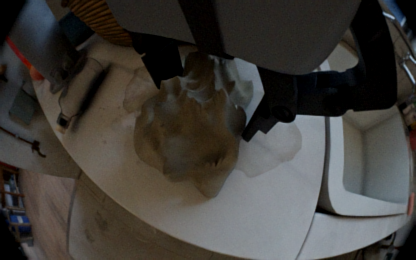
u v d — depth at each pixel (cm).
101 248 60.6
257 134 10.7
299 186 9.0
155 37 7.3
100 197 80.5
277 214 8.2
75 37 17.1
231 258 67.3
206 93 8.9
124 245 66.6
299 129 10.9
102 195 81.6
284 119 5.2
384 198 13.1
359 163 31.5
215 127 7.7
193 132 7.7
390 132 18.2
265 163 9.8
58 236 49.1
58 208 66.3
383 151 21.0
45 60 7.9
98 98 12.3
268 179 9.3
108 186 8.8
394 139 15.4
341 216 7.3
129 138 10.5
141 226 75.5
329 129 10.5
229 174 9.0
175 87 9.6
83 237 60.8
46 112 12.0
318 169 9.4
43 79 17.3
